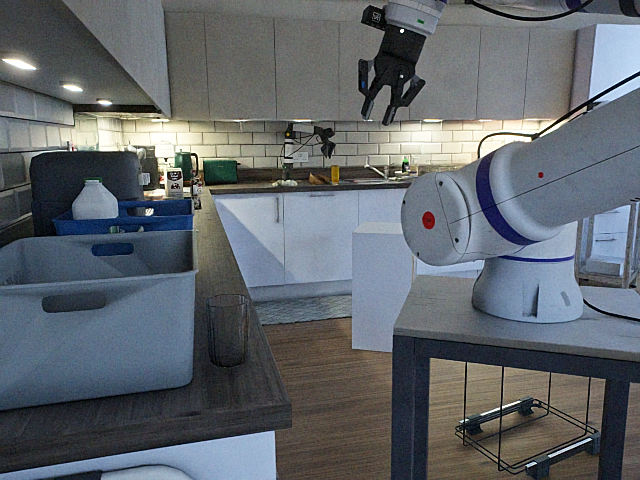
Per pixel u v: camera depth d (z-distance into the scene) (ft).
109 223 3.825
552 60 14.430
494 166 2.447
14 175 5.027
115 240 3.187
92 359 2.224
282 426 2.234
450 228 2.635
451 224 2.626
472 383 8.736
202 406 2.201
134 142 13.348
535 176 2.277
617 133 1.969
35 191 4.859
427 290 3.680
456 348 2.894
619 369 2.662
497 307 3.111
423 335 2.931
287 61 12.694
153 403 2.233
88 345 2.205
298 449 6.923
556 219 2.342
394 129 14.991
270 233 12.661
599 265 13.813
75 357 2.204
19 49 3.205
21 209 5.165
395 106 3.219
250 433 2.204
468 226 2.566
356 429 7.380
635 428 7.425
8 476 2.004
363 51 13.105
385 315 9.910
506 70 14.152
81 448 2.039
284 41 12.592
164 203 4.956
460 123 15.459
